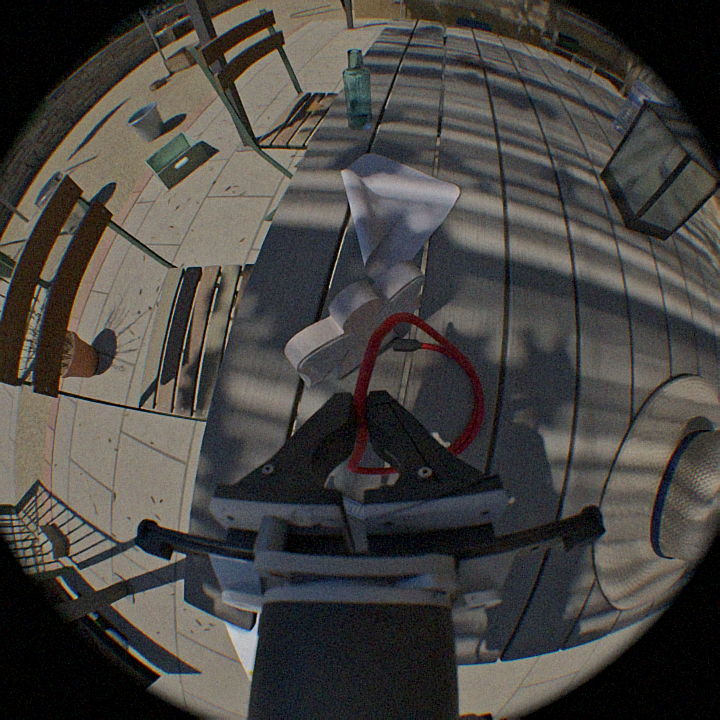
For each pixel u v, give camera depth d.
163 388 0.604
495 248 0.327
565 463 0.258
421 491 0.082
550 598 0.212
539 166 0.366
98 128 2.012
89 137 1.982
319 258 0.334
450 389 0.288
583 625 0.188
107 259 1.301
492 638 0.205
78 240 0.400
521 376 0.286
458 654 0.202
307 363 0.198
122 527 0.912
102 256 1.309
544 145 0.382
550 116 0.412
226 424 0.290
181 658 0.703
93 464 0.994
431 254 0.328
